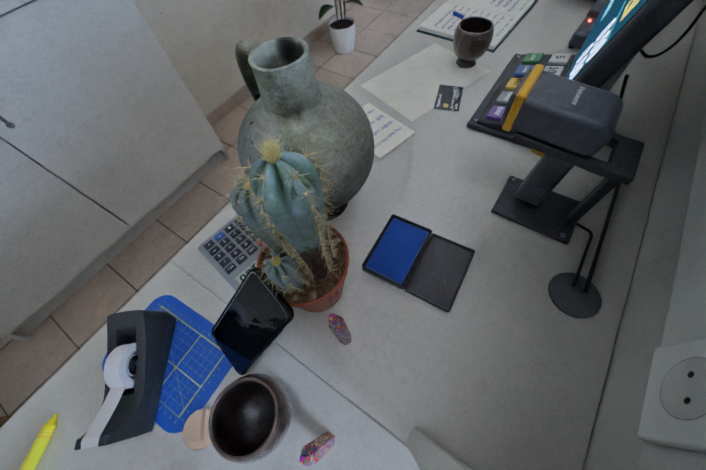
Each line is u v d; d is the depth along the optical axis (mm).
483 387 364
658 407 230
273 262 284
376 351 395
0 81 851
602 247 441
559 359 372
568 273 422
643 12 323
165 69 1190
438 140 578
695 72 572
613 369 357
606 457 300
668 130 542
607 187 375
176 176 1445
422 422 351
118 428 324
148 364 372
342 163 352
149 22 1343
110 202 1247
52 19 879
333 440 341
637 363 326
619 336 378
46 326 1270
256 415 353
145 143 1256
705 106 472
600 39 414
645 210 465
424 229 469
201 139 1466
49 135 991
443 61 704
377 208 510
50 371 1173
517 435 337
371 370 384
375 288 438
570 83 339
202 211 1514
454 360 381
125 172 1243
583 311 394
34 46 874
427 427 348
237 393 345
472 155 552
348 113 357
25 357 1210
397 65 712
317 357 397
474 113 591
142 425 351
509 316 403
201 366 401
